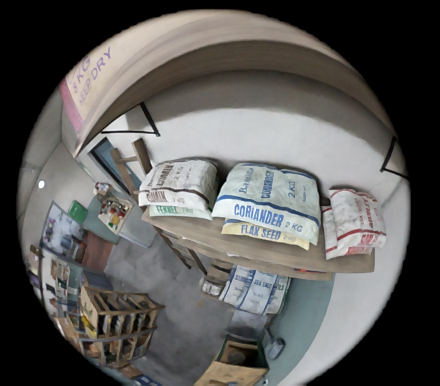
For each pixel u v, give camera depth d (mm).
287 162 355
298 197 244
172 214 471
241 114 281
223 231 385
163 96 276
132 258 2287
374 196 191
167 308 1617
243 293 1127
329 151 236
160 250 2264
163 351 1055
